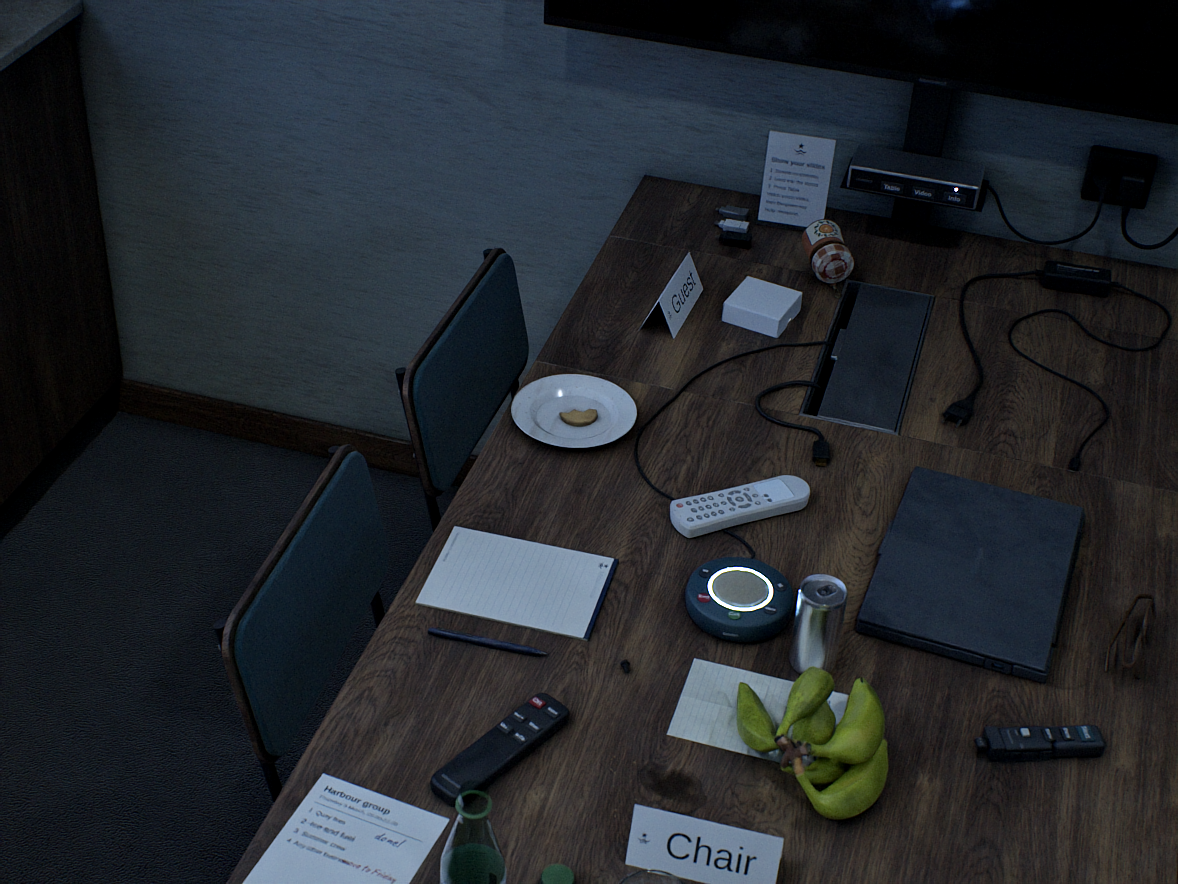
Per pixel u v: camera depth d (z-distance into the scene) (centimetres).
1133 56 249.1
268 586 196.0
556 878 169.6
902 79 261.6
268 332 335.7
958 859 175.3
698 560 211.3
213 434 353.2
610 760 184.5
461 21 285.3
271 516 332.8
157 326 343.5
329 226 316.9
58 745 283.7
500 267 255.2
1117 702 194.2
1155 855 176.6
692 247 272.0
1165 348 253.3
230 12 297.6
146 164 321.5
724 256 270.2
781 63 272.6
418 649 197.1
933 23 255.2
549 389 237.0
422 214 309.3
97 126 320.0
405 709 189.5
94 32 308.4
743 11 263.0
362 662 195.1
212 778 279.1
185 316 339.8
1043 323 257.6
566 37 281.2
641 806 171.8
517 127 293.4
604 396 236.4
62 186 315.6
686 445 230.1
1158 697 195.0
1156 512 222.1
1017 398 241.6
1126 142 263.0
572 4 270.8
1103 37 248.9
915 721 190.7
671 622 202.2
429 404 234.3
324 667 210.1
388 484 342.0
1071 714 192.4
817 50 263.0
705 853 171.2
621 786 181.6
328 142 306.6
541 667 195.5
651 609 203.9
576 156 293.1
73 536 326.1
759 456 228.7
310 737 287.1
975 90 259.1
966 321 257.3
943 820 179.4
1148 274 270.2
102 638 304.2
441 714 189.1
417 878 171.1
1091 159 264.1
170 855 266.4
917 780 183.7
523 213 302.8
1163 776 185.4
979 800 181.8
